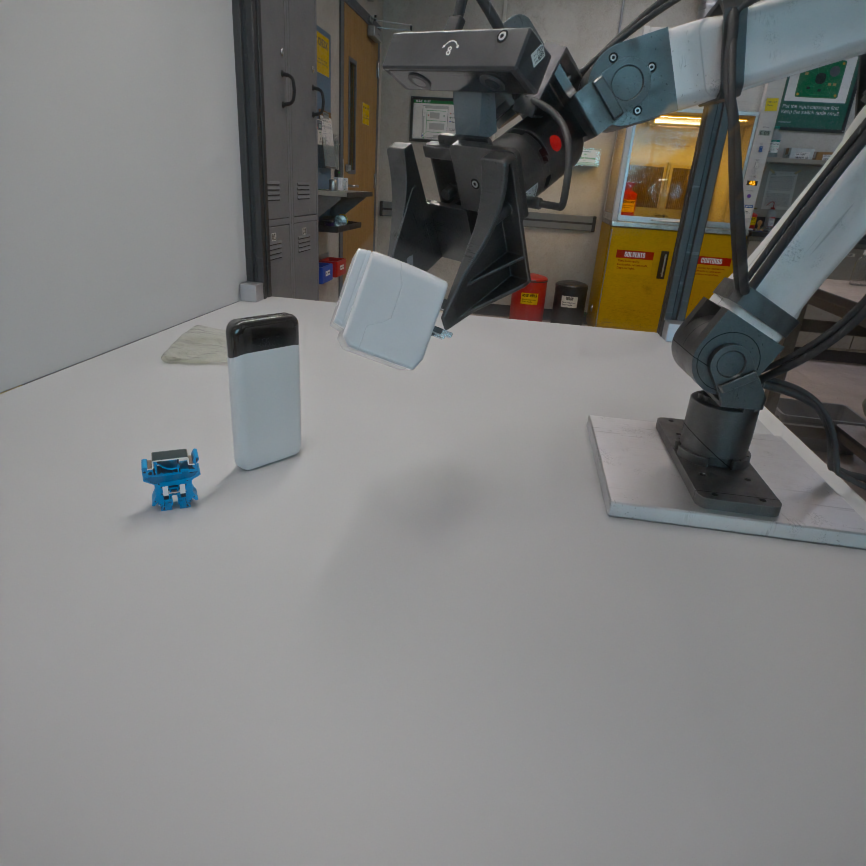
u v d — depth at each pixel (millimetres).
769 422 789
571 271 5229
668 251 4439
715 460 575
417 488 553
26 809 260
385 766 290
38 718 302
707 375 541
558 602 413
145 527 466
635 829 269
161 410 688
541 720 321
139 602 386
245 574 420
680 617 406
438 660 356
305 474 564
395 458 609
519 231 440
